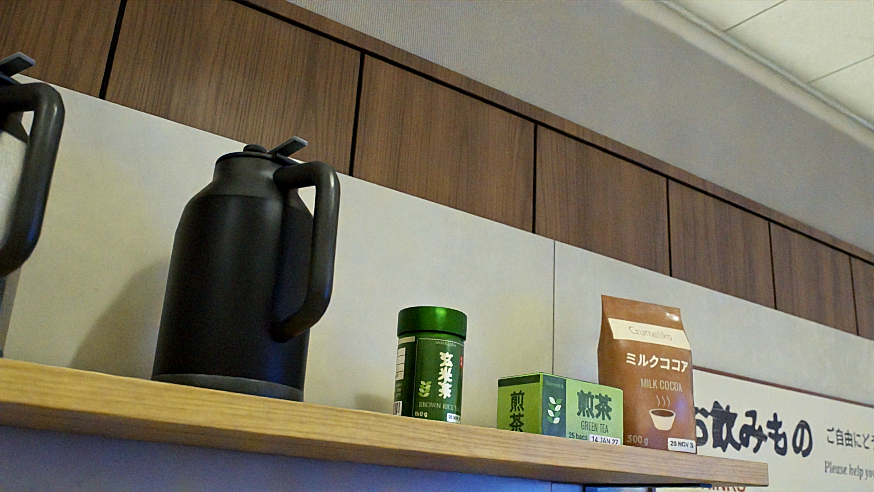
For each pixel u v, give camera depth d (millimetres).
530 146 1175
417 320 818
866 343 1614
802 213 1591
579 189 1215
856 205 1740
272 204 691
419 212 1019
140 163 822
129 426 605
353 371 912
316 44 994
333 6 1024
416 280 992
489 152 1124
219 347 639
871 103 1775
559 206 1181
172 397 559
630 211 1274
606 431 905
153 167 830
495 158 1128
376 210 981
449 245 1035
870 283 1696
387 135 1026
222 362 636
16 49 780
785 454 1345
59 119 568
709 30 1537
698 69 1488
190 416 563
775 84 1650
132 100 839
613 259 1214
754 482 918
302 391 693
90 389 529
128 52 849
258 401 595
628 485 1008
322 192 668
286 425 604
